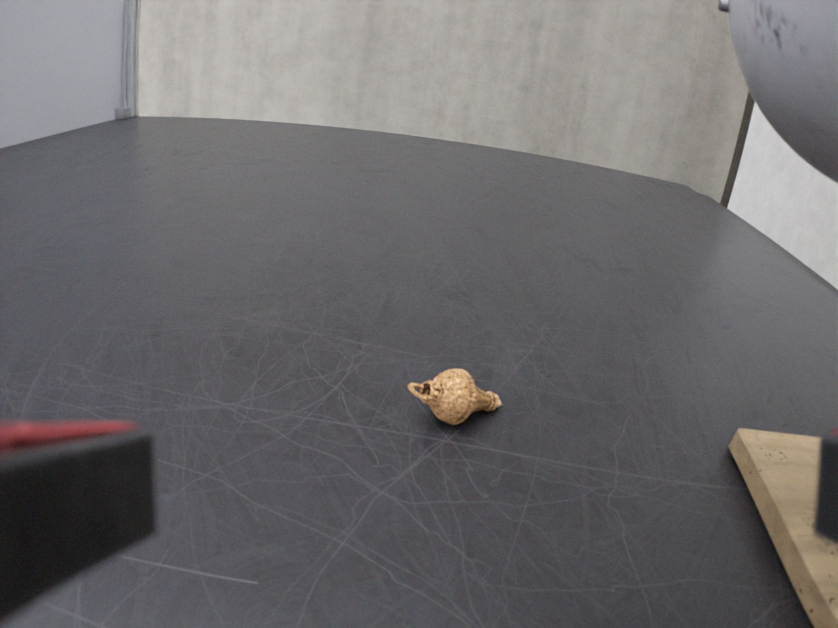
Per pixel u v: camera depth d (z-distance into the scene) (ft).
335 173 2.038
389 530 0.539
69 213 1.344
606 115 4.655
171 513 0.508
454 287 1.147
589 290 1.230
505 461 0.662
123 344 0.784
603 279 1.312
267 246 1.243
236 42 4.817
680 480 0.650
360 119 5.049
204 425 0.647
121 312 0.875
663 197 2.564
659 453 0.701
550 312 1.090
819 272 3.138
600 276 1.329
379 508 0.567
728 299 1.314
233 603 0.426
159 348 0.791
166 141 2.475
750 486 0.625
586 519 0.579
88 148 2.269
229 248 1.207
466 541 0.537
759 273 1.597
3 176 1.720
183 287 0.995
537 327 1.019
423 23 4.520
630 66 4.394
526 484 0.626
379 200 1.730
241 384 0.740
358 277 1.135
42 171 1.810
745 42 0.324
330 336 0.896
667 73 4.353
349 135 3.023
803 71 0.273
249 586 0.447
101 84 3.028
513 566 0.510
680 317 1.155
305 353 0.838
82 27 2.653
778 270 1.680
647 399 0.827
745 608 0.456
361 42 4.684
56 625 0.356
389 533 0.536
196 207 1.476
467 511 0.577
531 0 4.267
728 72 4.215
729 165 4.632
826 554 0.472
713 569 0.508
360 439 0.669
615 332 1.041
